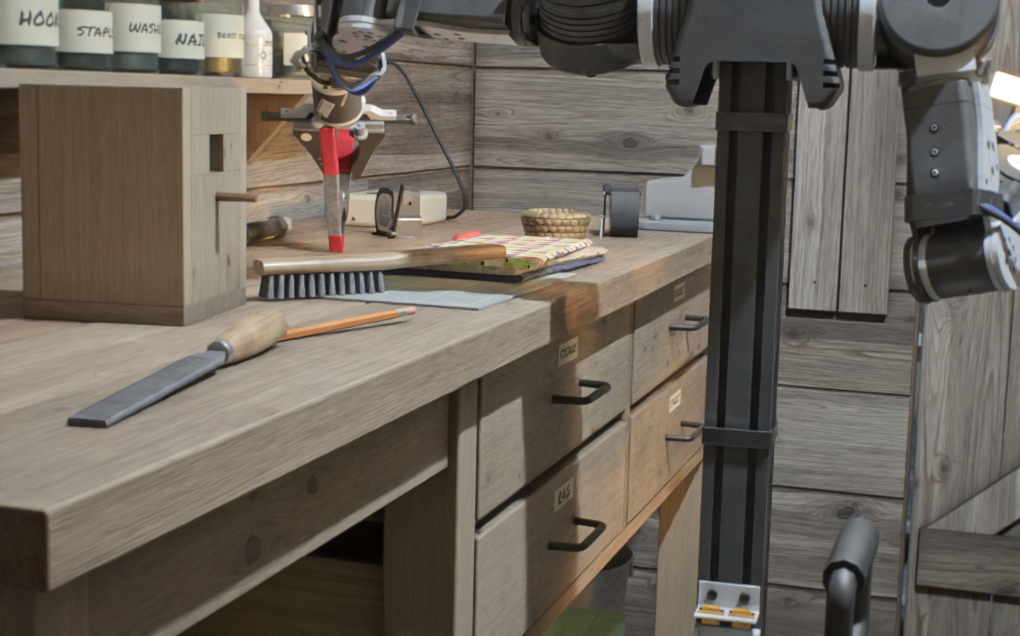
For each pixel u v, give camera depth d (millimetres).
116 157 1200
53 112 1204
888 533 2763
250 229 1844
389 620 1324
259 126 2053
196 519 886
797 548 2820
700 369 2268
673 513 2389
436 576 1304
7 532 688
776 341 1380
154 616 849
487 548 1365
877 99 2651
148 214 1201
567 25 1353
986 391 2770
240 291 1328
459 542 1298
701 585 1403
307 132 1752
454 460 1285
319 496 1045
